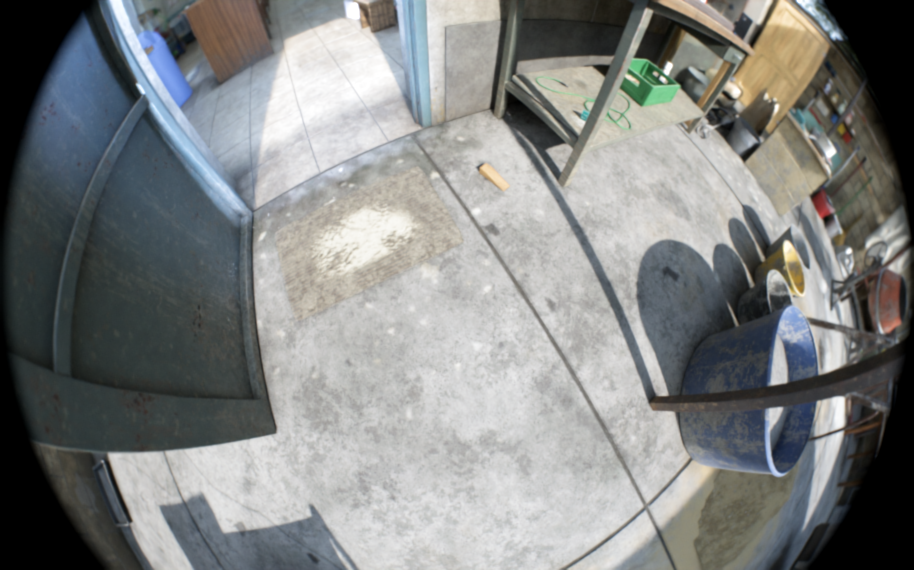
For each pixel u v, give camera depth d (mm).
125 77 213
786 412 456
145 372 319
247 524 555
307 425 734
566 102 977
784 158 931
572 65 1168
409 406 775
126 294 314
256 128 1229
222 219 802
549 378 812
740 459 423
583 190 1076
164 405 322
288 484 650
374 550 584
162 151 461
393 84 1329
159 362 374
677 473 664
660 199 1090
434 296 900
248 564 468
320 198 1034
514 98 1250
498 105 1152
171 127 462
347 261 927
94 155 190
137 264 363
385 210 1003
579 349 845
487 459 721
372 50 1523
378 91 1304
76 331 146
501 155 1127
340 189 1049
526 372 818
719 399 465
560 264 951
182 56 2512
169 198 506
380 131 1173
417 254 941
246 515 571
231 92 1448
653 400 757
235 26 1187
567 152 1155
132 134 316
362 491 667
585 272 942
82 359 147
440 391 794
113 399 189
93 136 170
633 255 974
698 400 544
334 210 1002
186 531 450
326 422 742
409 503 661
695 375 733
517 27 772
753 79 1550
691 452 659
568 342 853
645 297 912
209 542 465
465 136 1165
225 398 574
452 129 1182
